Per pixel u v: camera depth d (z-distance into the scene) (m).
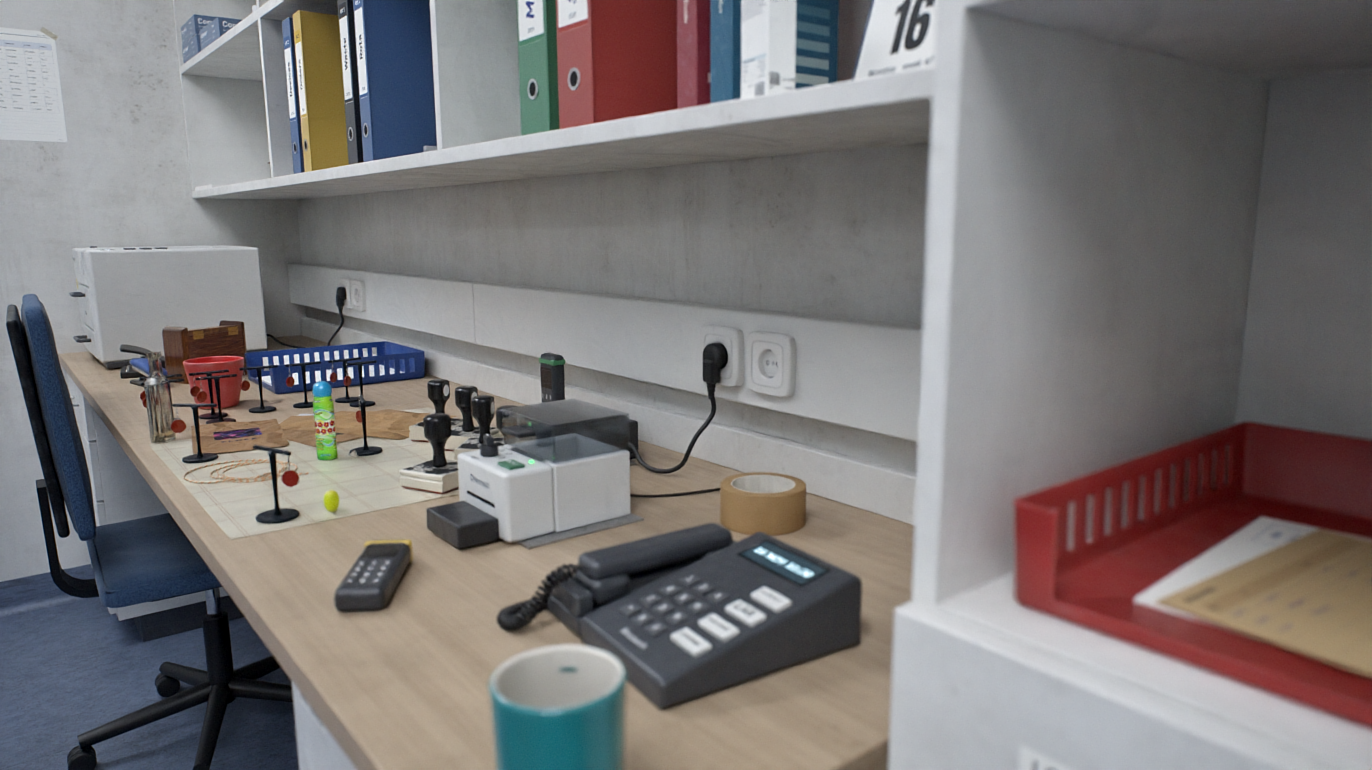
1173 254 0.679
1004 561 0.588
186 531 1.134
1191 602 0.526
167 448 1.481
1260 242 0.762
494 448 1.079
